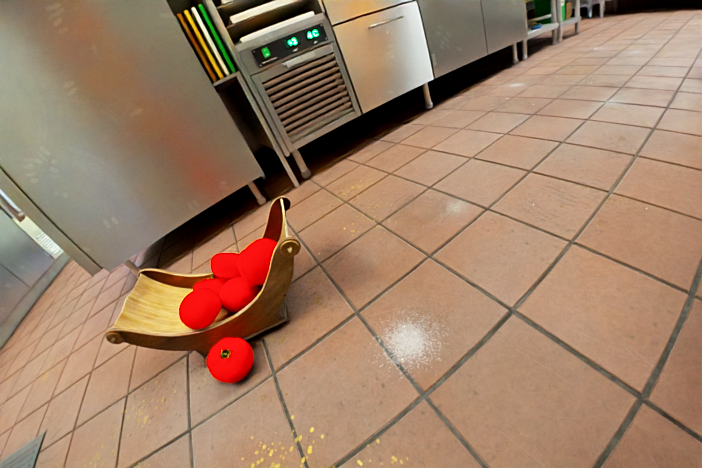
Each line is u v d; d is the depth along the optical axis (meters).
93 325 0.841
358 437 0.324
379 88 1.095
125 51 0.642
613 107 0.737
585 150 0.619
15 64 0.499
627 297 0.320
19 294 1.303
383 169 0.955
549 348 0.321
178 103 0.777
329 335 0.482
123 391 0.527
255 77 0.849
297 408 0.384
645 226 0.388
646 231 0.381
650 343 0.264
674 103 0.625
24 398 0.623
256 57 0.822
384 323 0.458
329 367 0.426
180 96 0.772
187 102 0.790
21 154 0.585
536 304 0.377
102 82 0.642
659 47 1.046
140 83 0.698
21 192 0.617
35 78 0.541
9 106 0.526
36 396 0.612
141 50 0.664
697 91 0.624
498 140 0.827
